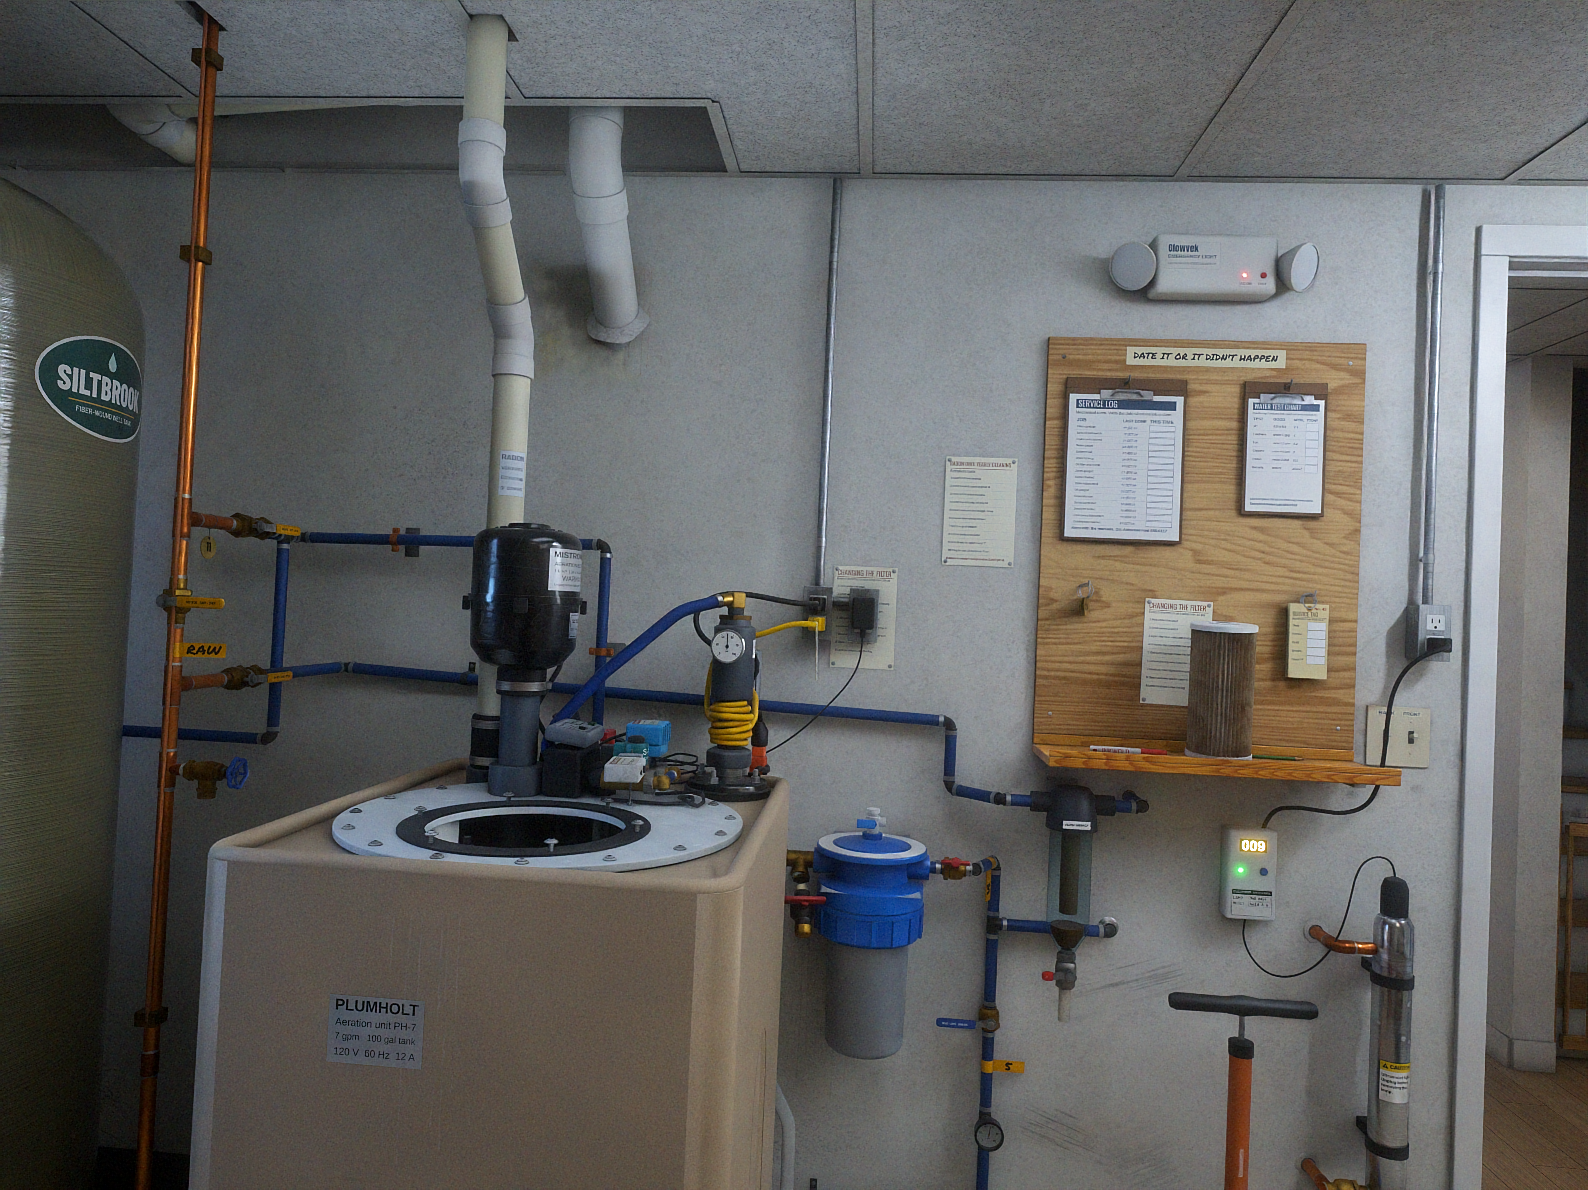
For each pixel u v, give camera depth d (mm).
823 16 1476
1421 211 1929
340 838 1240
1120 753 1765
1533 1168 2452
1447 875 1893
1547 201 1910
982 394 1987
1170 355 1945
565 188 2067
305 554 2092
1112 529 1933
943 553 1983
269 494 2101
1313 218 1945
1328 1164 1897
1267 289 1889
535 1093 1098
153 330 2132
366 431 2088
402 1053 1111
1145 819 1941
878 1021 1790
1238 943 1921
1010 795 1847
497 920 1106
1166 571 1935
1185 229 1964
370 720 2071
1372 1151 1797
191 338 1551
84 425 1437
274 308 2111
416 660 2066
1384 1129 1786
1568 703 4323
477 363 2072
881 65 1601
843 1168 1970
